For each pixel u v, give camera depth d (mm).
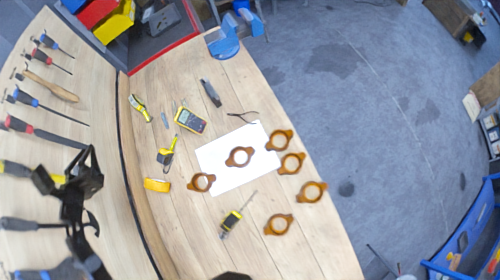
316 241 571
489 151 1040
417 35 1753
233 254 597
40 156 248
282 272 552
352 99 1628
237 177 681
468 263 555
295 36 1941
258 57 1913
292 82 1766
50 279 101
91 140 498
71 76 444
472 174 1087
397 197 1296
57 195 168
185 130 769
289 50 1889
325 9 2043
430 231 1092
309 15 2031
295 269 549
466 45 1565
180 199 685
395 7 1966
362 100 1609
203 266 593
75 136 420
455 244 811
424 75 1569
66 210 167
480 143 1136
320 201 612
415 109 1486
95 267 162
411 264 1037
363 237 1258
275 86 1778
